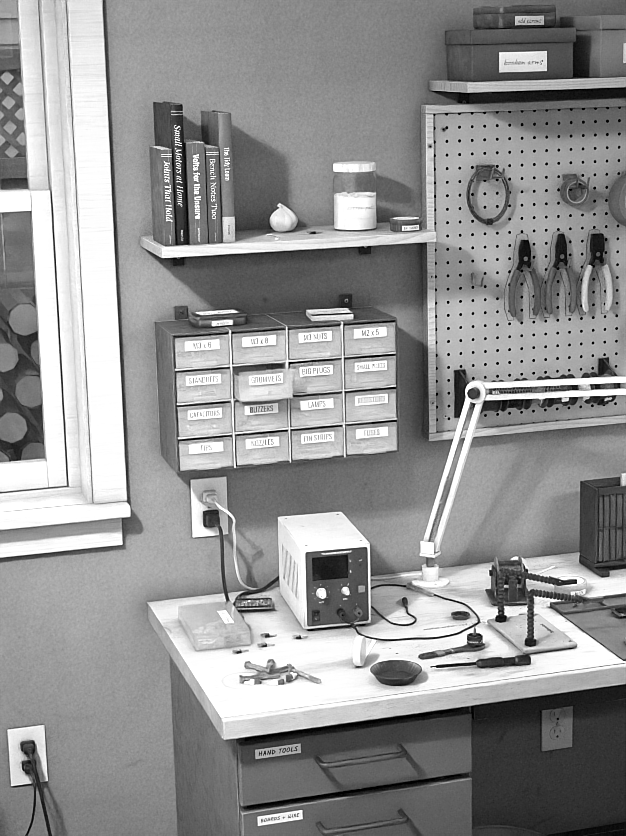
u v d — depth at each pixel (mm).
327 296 3232
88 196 3050
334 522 3171
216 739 2872
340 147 3181
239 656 2938
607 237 3346
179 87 3073
